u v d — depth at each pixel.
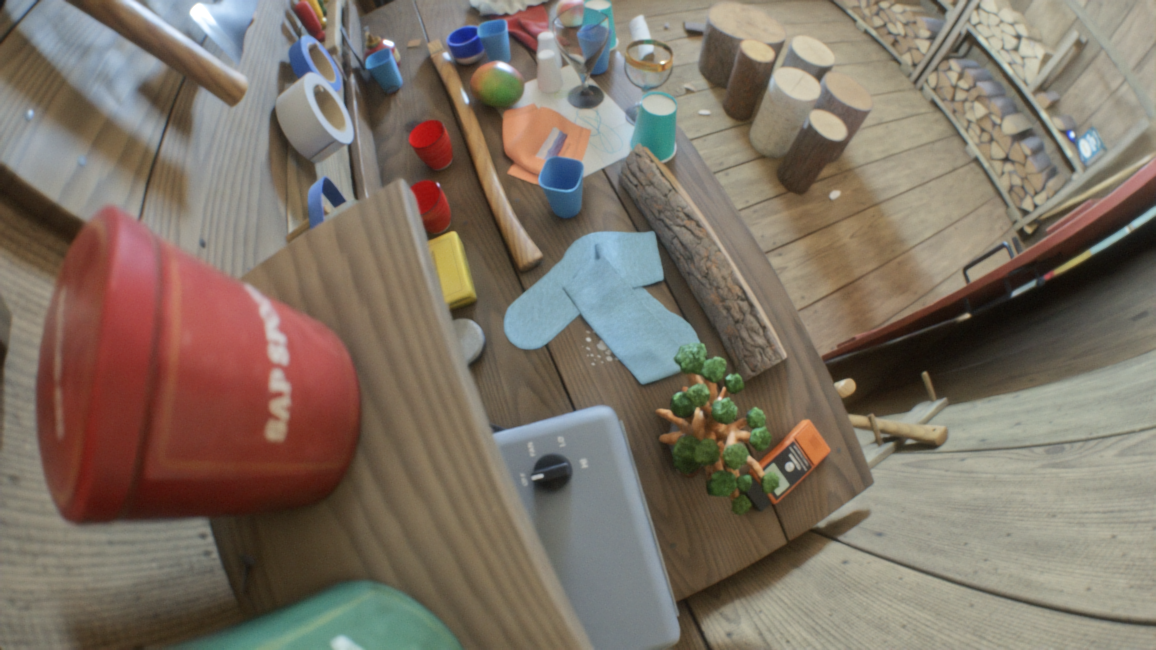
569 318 0.636
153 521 0.068
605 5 0.710
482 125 0.753
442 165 0.710
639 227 0.676
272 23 0.369
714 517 0.551
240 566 0.149
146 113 0.145
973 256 1.569
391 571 0.151
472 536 0.156
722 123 1.792
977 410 0.589
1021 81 1.080
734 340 0.579
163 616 0.087
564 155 0.711
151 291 0.064
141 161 0.145
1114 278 0.406
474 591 0.149
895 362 1.454
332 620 0.103
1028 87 1.051
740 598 0.522
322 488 0.150
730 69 1.720
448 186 0.716
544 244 0.674
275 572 0.149
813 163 1.450
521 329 0.635
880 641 0.260
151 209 0.157
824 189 1.679
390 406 0.172
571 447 0.339
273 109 0.361
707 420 0.455
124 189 0.129
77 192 0.086
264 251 0.299
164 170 0.171
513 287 0.656
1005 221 1.623
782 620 0.405
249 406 0.100
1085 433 0.243
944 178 1.702
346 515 0.158
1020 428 0.404
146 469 0.058
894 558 0.385
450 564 0.153
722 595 0.561
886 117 1.816
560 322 0.635
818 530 0.609
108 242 0.053
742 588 0.551
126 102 0.120
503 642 0.142
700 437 0.468
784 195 1.674
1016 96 1.345
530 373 0.619
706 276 0.590
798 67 1.476
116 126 0.114
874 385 1.435
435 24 0.877
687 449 0.459
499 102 0.713
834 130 1.301
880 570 0.381
